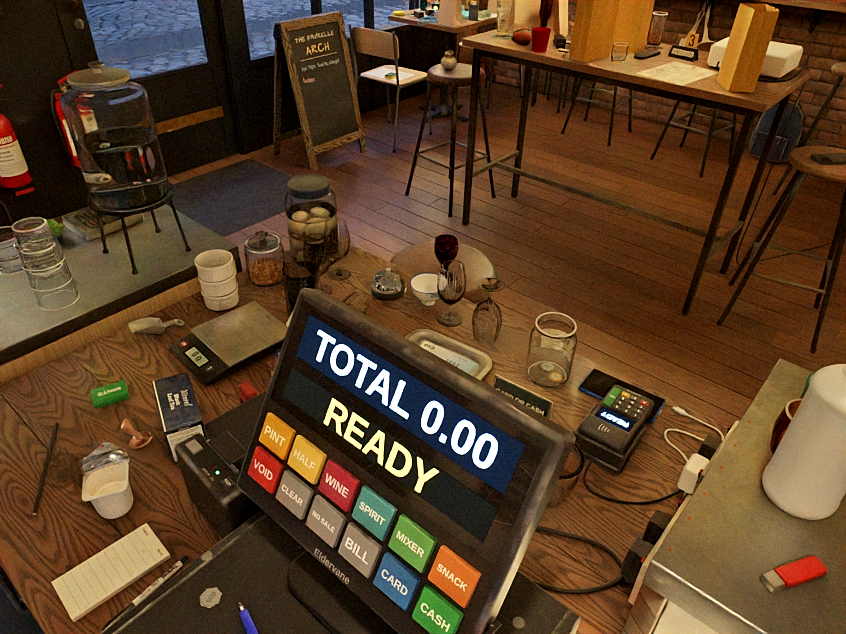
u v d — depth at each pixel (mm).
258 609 754
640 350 2698
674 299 3015
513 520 542
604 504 1017
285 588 776
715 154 4511
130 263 1511
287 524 696
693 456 956
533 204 3816
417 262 1806
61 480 1038
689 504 791
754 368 2614
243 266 3193
